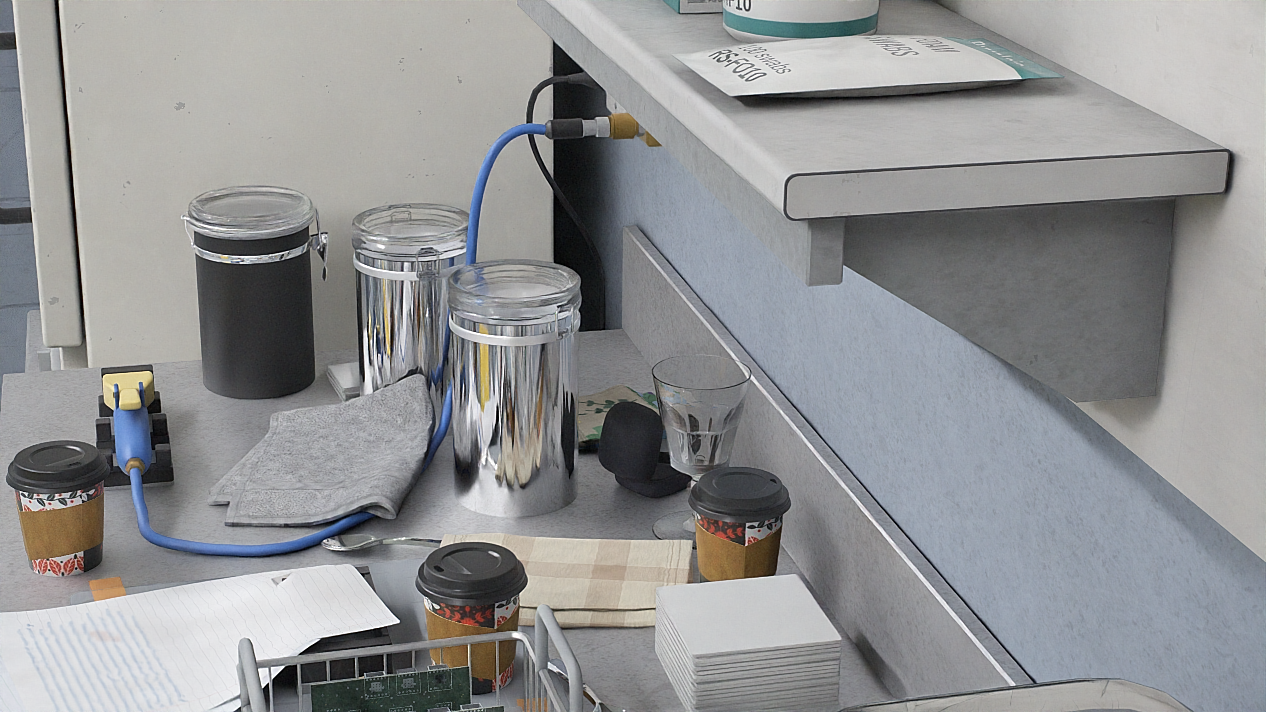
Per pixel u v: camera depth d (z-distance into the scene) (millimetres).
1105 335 1180
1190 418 1179
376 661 1619
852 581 1690
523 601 1740
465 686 1500
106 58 2240
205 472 2007
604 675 1647
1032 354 1173
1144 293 1177
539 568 1802
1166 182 1103
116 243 2308
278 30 2274
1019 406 1402
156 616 1724
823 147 1100
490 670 1606
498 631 1595
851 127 1140
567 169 2717
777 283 1893
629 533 1890
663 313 2210
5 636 1689
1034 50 1339
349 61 2303
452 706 1501
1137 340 1186
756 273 1952
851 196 1062
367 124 2331
